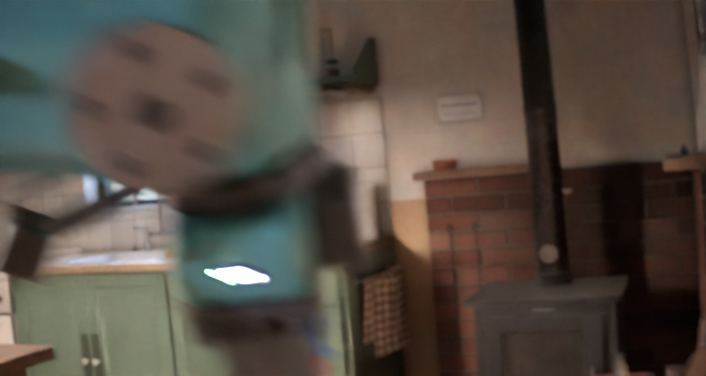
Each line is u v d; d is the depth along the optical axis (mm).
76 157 243
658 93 3432
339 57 3920
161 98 231
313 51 3963
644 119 3459
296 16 295
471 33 3699
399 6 3807
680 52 3390
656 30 3420
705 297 2494
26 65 225
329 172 370
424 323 3839
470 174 3601
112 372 3707
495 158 3691
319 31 3948
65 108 231
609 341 2884
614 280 3136
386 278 3507
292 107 332
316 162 359
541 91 3161
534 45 3159
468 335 3741
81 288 3741
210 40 231
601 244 3517
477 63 3697
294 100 332
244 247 333
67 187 4493
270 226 333
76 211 361
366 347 3461
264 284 341
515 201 3636
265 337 377
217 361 3511
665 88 3421
